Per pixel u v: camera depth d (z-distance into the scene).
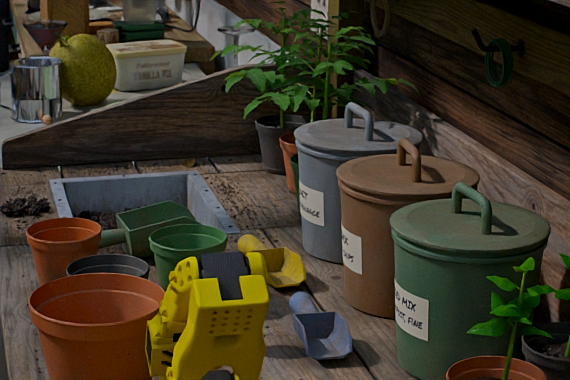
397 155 1.459
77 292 1.212
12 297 1.453
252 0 2.830
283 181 1.936
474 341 1.221
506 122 1.547
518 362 1.119
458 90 1.694
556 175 1.421
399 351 1.286
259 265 0.857
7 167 1.975
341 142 1.557
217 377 0.926
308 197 1.586
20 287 1.485
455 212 1.287
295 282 1.489
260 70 1.916
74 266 1.349
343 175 1.414
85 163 2.008
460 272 1.197
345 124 1.630
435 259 1.203
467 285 1.200
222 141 2.060
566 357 1.161
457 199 1.283
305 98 1.707
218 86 2.032
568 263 1.155
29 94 2.486
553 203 1.354
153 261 1.584
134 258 1.366
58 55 2.567
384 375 1.272
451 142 1.635
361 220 1.393
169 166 2.006
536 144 1.467
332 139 1.570
